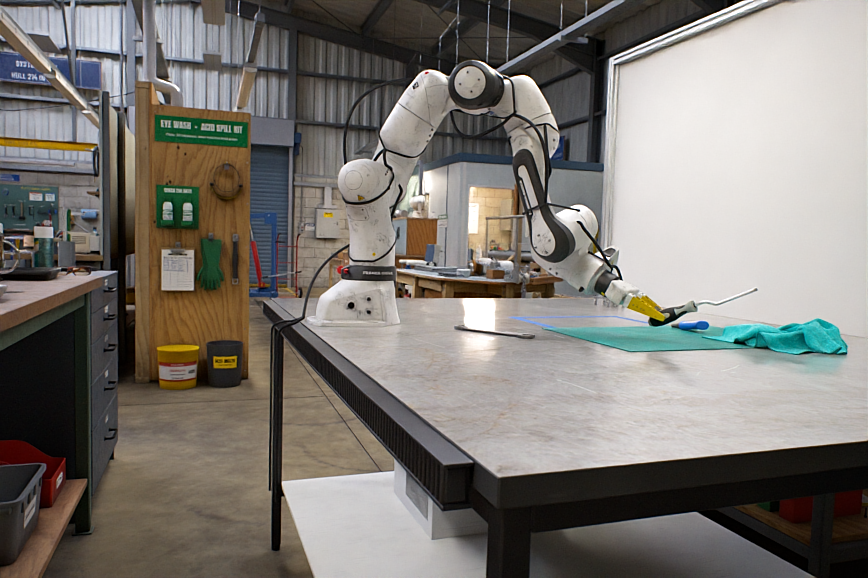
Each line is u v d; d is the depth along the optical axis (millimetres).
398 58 15038
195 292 4806
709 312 2126
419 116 1524
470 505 621
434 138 15583
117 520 2459
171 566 2129
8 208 12751
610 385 970
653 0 11124
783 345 1382
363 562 1719
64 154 13164
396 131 1535
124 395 4363
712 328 1717
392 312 1603
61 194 13035
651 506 643
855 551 1942
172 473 2960
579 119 13246
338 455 3276
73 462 2405
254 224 14176
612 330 1610
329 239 14773
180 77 13731
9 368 2317
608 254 1553
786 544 2011
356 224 1568
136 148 4612
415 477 688
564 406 833
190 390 4560
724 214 2068
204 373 4869
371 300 1567
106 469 2986
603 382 990
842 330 1693
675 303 2275
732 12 2002
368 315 1571
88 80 13045
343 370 1036
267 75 14272
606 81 12610
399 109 1537
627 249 2527
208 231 4801
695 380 1027
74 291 1866
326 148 14805
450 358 1157
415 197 7144
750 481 683
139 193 4640
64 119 13112
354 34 14684
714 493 668
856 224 1658
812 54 1778
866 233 1634
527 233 5644
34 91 12920
